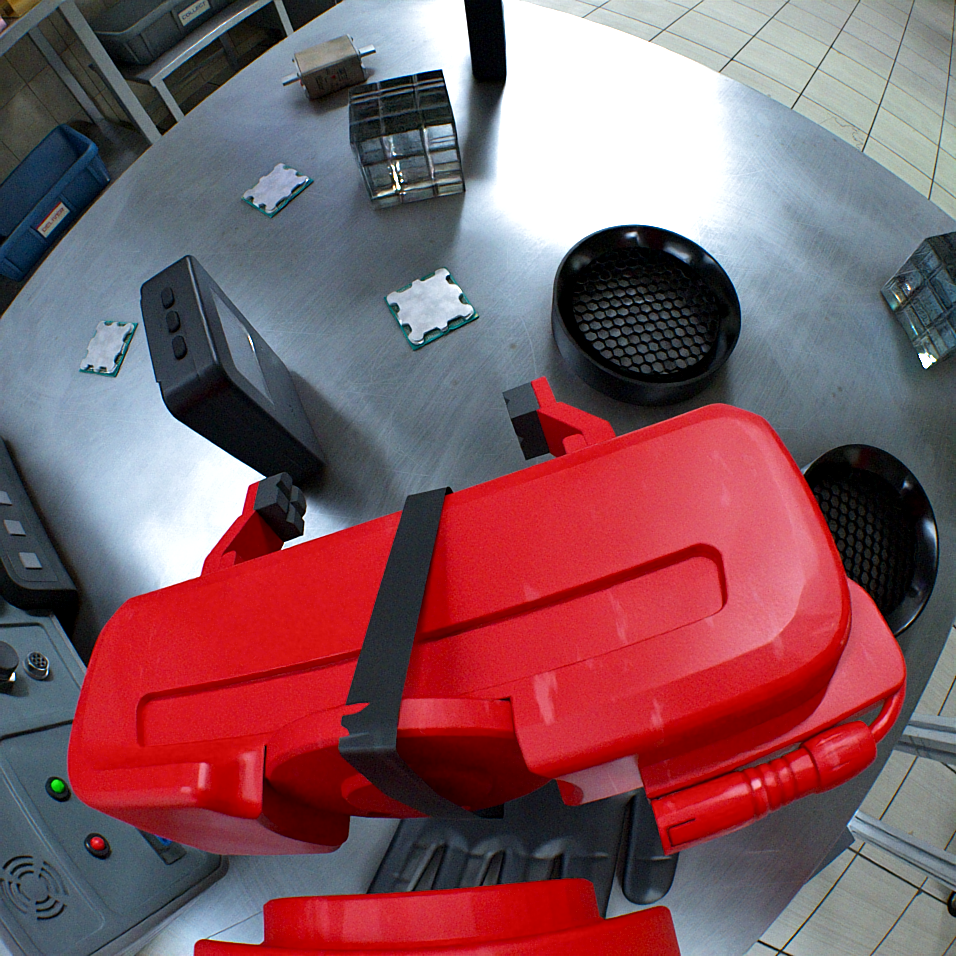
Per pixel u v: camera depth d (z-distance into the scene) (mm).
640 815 211
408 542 123
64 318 338
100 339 321
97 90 1437
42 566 255
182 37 1211
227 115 384
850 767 72
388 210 327
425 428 282
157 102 1626
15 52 1056
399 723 84
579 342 263
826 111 1474
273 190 339
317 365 298
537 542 117
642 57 359
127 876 157
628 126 334
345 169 343
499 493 130
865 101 1492
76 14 810
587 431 146
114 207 367
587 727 85
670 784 84
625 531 111
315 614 122
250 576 138
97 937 119
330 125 360
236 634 125
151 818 93
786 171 313
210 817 90
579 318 291
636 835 208
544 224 312
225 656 121
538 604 108
